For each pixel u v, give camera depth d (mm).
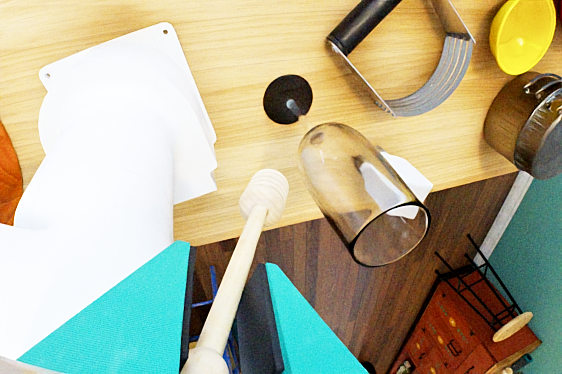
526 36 358
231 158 363
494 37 328
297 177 410
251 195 131
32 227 128
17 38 227
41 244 95
